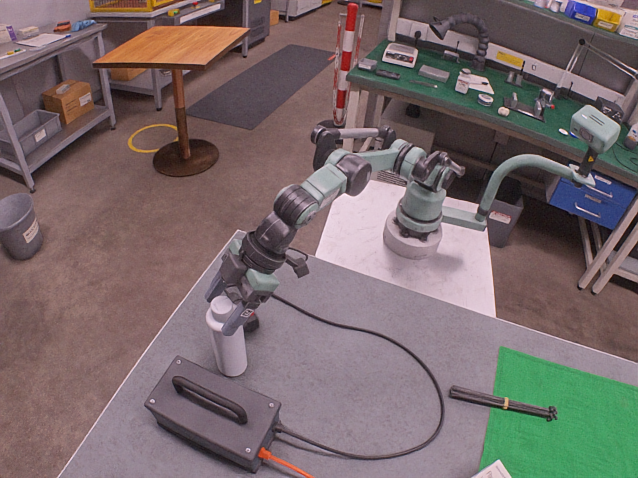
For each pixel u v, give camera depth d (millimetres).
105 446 501
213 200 2128
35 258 1707
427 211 880
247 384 615
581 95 1886
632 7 4452
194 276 1748
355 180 503
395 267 930
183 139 2276
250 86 3217
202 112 2830
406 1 1968
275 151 2516
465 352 689
